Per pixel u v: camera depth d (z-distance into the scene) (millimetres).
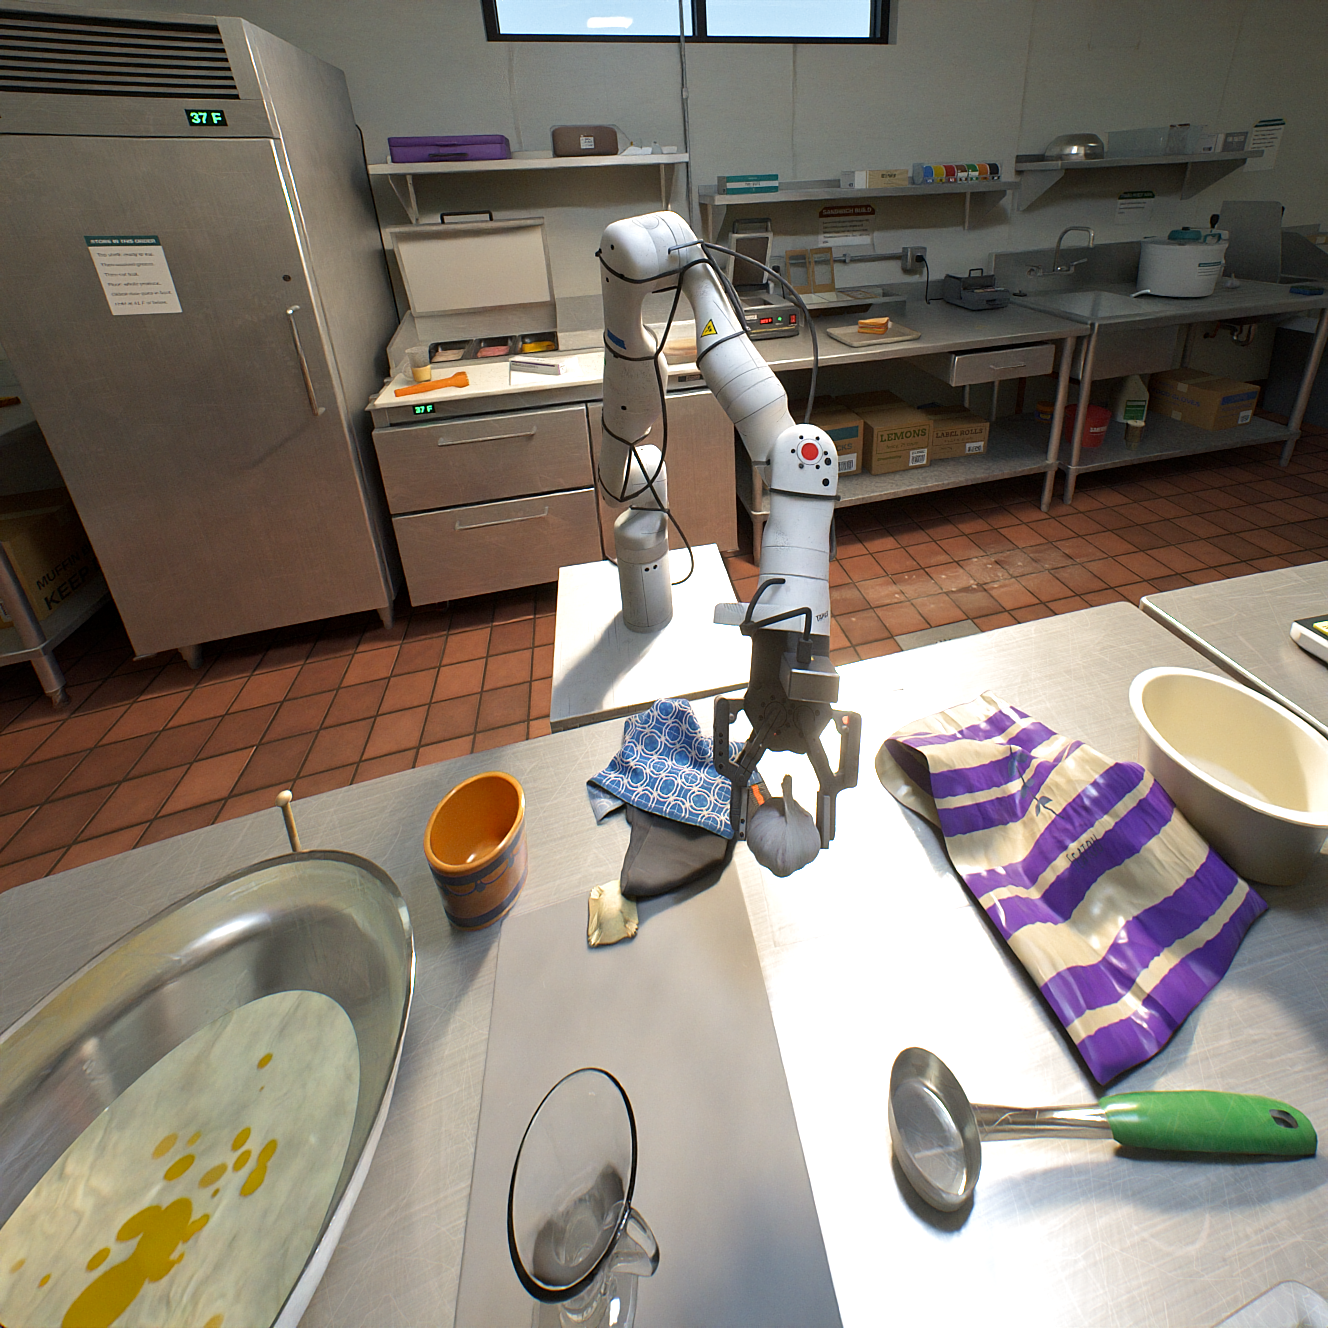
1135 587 2304
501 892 572
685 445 2216
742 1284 408
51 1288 422
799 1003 517
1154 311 2724
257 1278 415
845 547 2621
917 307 2973
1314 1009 521
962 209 3076
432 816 585
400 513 2065
